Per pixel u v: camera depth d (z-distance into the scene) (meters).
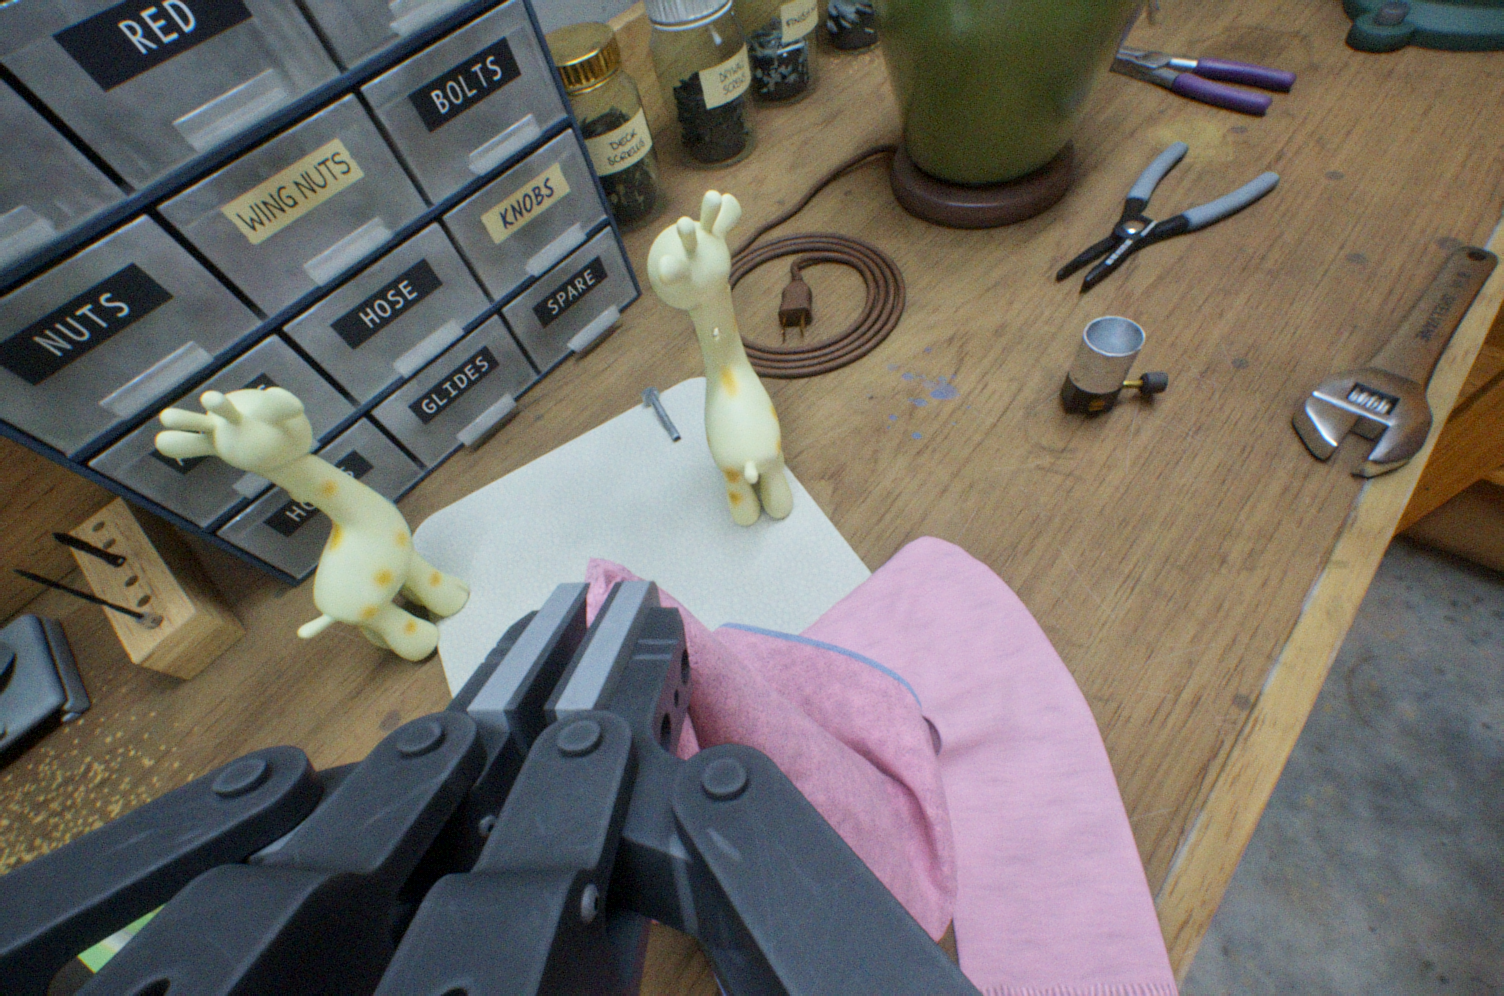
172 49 0.227
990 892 0.239
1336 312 0.356
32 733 0.349
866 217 0.468
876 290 0.425
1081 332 0.378
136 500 0.290
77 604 0.394
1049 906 0.234
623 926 0.071
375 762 0.070
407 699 0.324
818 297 0.431
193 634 0.339
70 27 0.208
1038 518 0.319
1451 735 1.006
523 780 0.066
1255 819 0.241
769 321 0.426
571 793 0.064
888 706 0.255
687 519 0.348
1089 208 0.434
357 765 0.077
